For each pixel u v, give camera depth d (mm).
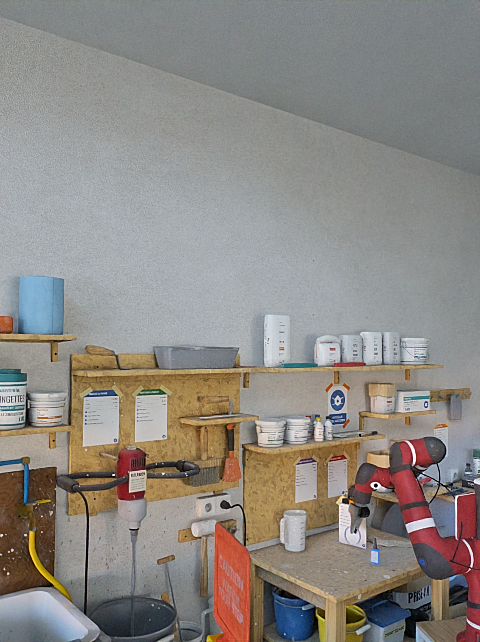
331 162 3189
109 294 2380
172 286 2561
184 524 2569
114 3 2054
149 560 2461
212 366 2492
